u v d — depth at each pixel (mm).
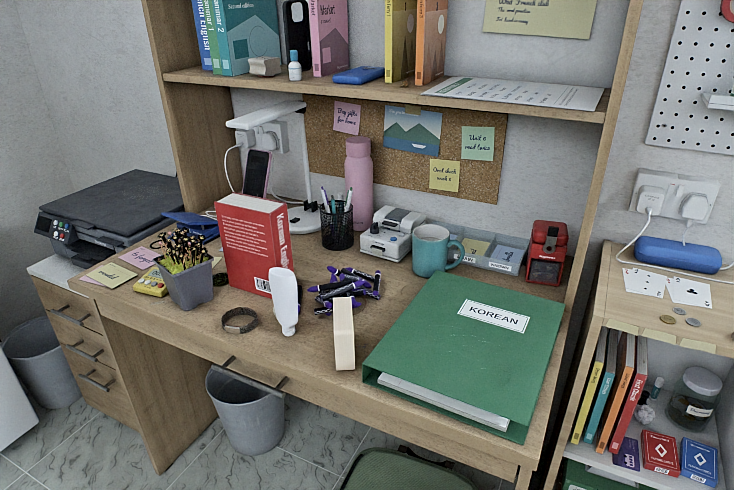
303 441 1538
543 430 681
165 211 1301
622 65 701
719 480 929
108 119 1680
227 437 1553
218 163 1378
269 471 1442
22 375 1552
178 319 920
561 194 1071
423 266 1023
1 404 1423
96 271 1070
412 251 1040
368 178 1175
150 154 1659
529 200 1111
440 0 933
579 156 1017
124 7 1413
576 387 903
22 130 1757
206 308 951
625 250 1016
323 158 1304
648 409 1054
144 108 1569
